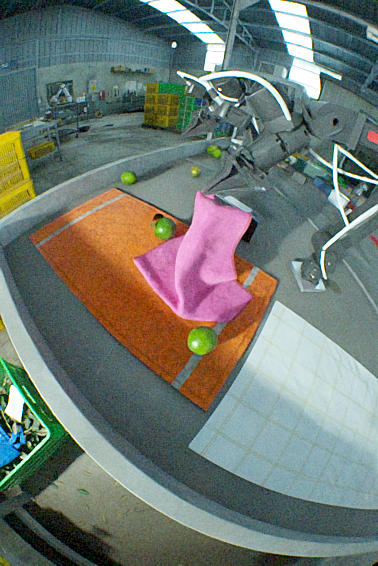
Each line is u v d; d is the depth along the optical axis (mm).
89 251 415
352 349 337
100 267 392
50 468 512
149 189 612
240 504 156
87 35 2443
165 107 3490
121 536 330
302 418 248
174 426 240
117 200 547
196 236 310
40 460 468
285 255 495
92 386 259
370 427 210
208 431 237
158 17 2470
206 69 5411
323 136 175
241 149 244
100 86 4717
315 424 238
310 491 150
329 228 337
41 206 445
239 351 319
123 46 3726
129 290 368
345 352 330
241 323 353
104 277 378
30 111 3480
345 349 336
